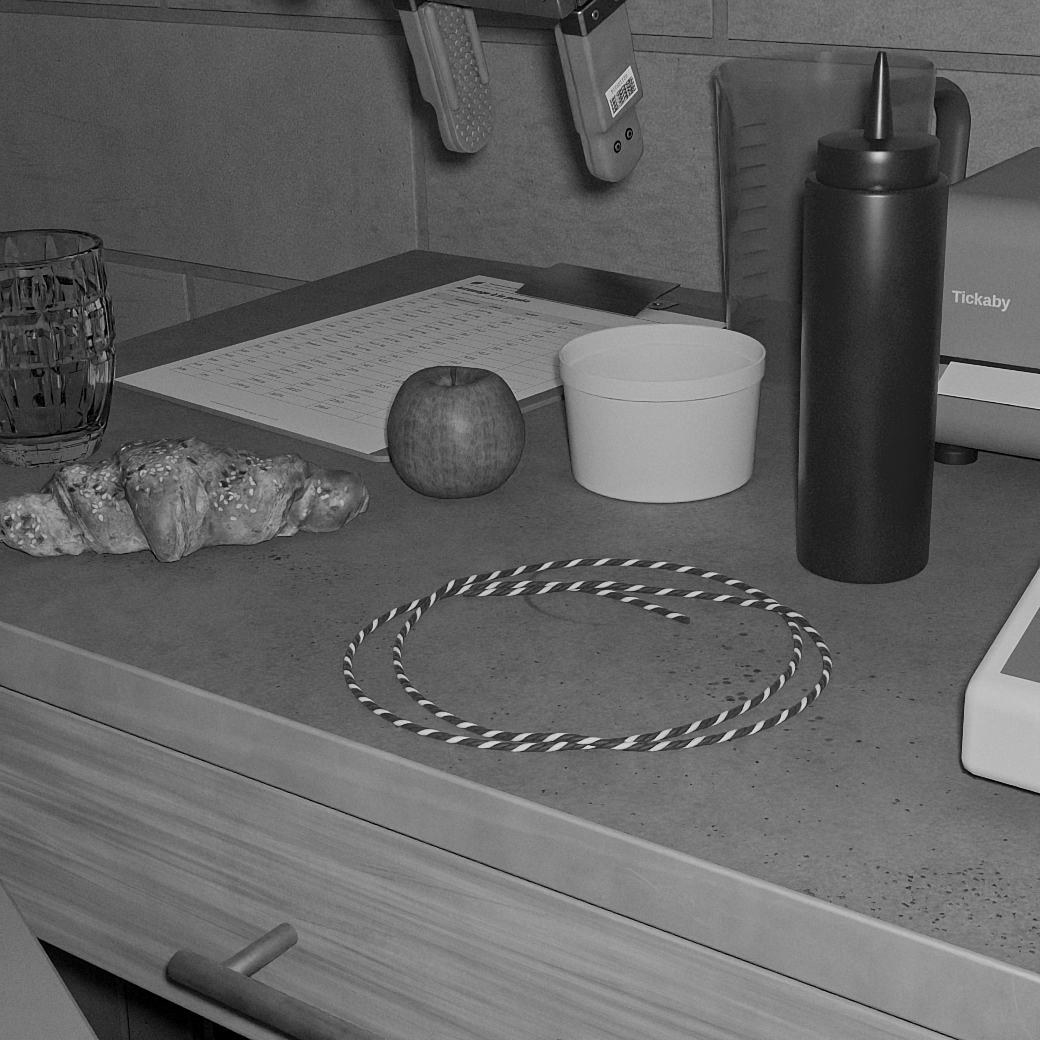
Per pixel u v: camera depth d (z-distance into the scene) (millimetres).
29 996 602
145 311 1604
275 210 1477
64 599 794
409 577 804
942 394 883
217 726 708
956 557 805
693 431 860
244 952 708
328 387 1050
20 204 1659
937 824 602
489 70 1313
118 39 1523
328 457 952
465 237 1371
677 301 1213
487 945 662
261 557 831
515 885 644
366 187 1413
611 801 622
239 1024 765
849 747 651
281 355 1113
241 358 1109
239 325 1193
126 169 1564
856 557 776
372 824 681
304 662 729
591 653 728
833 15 1148
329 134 1419
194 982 698
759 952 582
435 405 863
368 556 828
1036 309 845
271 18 1423
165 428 1004
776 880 575
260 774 702
